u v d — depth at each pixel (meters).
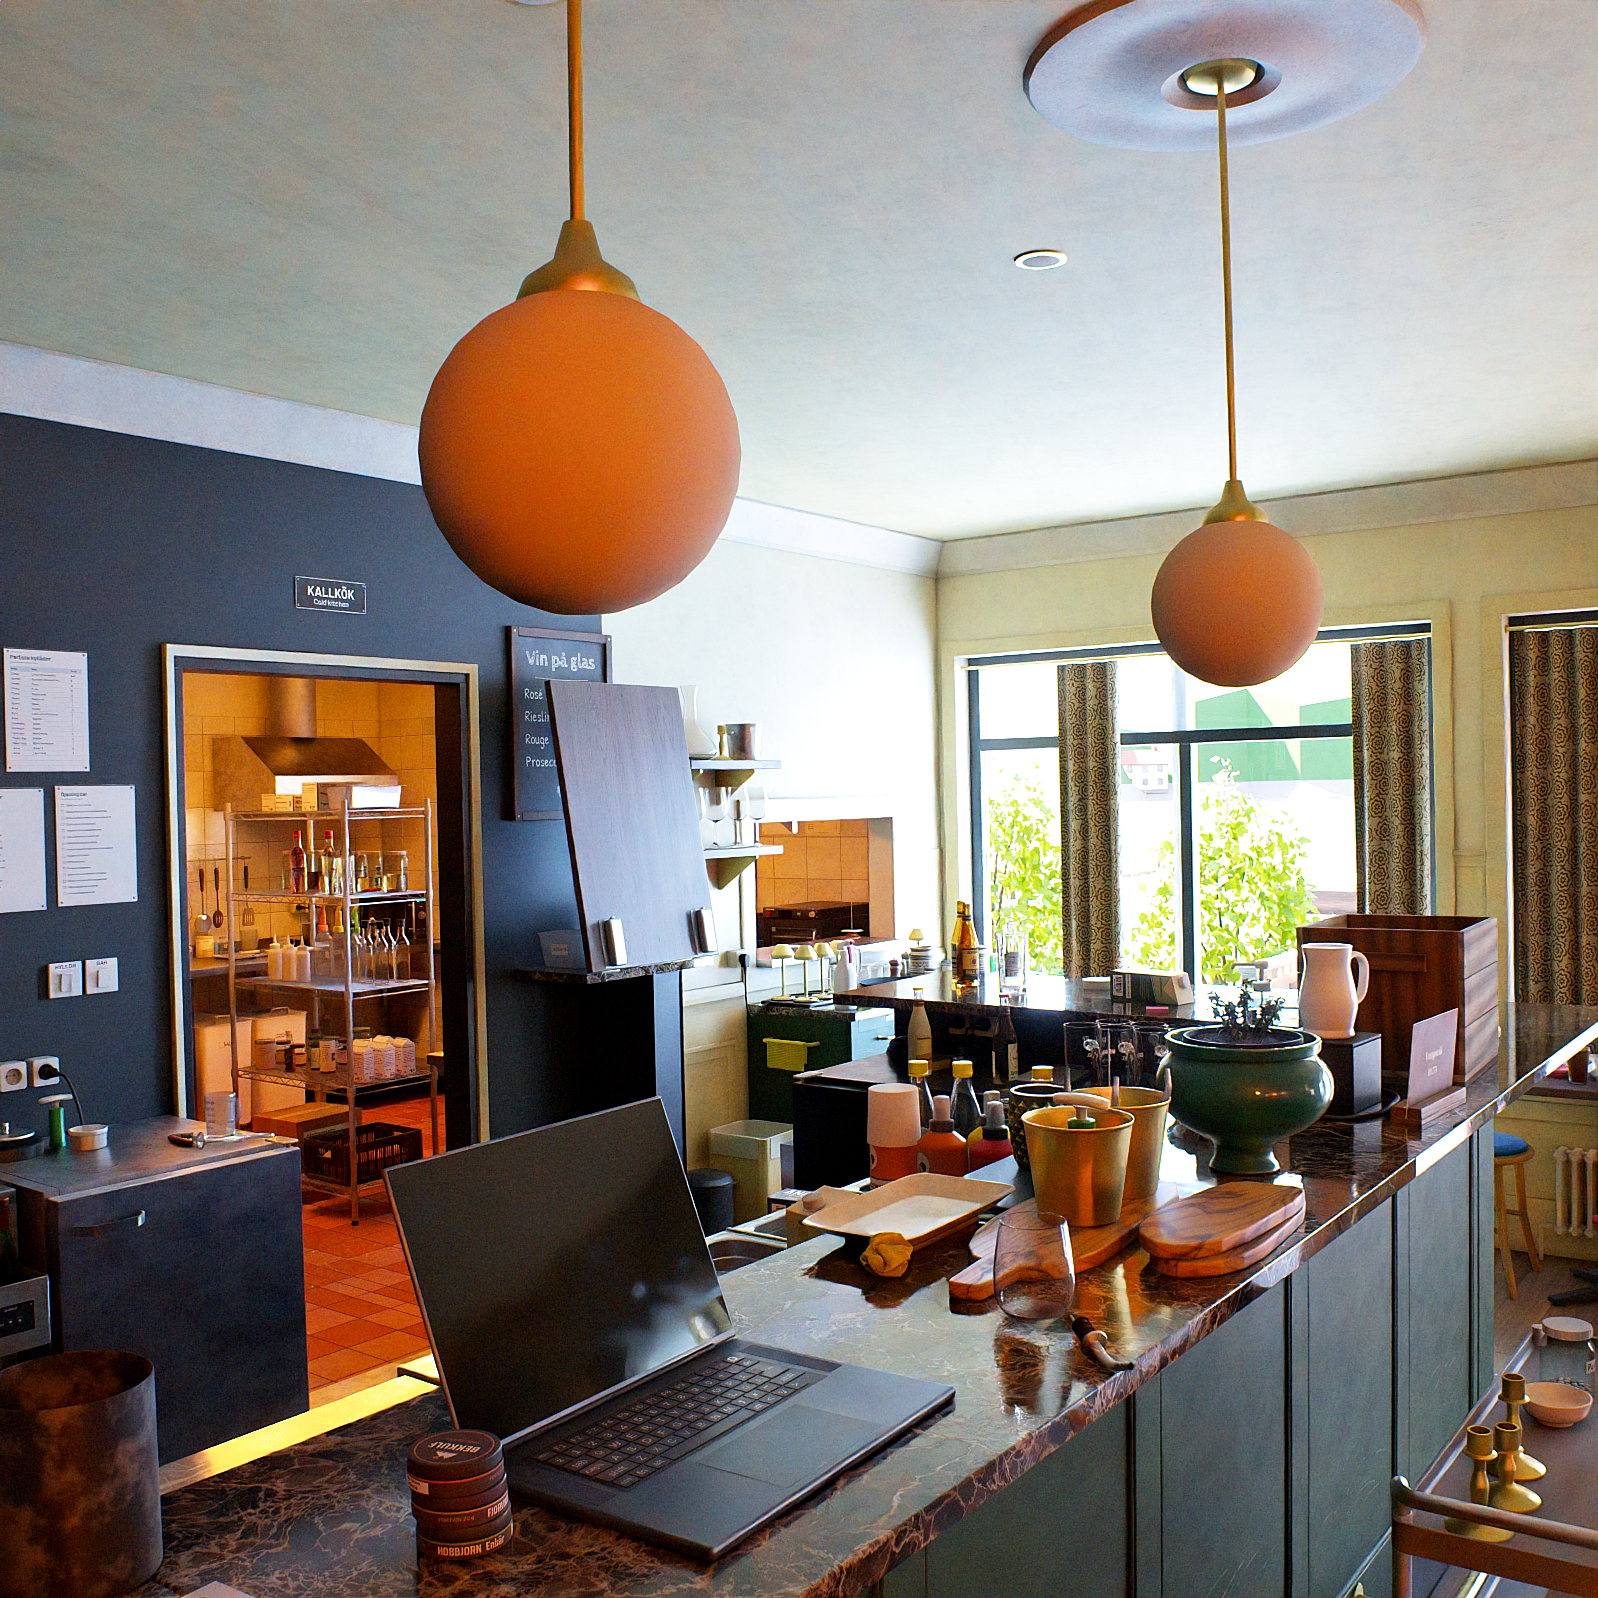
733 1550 1.095
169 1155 3.480
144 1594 1.036
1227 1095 2.062
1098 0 2.120
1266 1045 2.090
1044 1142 1.837
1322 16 2.149
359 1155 6.356
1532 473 5.373
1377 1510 2.895
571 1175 1.415
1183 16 2.148
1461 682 5.631
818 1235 2.038
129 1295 3.250
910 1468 1.225
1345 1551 2.742
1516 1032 3.252
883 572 6.650
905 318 3.577
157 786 3.966
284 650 4.276
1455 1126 2.385
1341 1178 2.093
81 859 3.797
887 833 6.685
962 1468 1.222
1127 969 3.962
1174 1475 2.140
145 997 3.931
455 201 2.802
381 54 2.229
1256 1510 2.390
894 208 2.891
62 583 3.766
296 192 2.734
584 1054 5.172
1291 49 2.218
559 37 2.196
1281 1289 2.478
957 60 2.296
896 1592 1.569
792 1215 2.077
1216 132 2.542
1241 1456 2.340
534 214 2.878
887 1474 1.215
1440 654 5.659
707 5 2.116
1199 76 2.306
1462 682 5.628
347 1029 6.234
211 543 4.097
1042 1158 1.843
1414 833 5.824
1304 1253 1.819
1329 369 4.071
